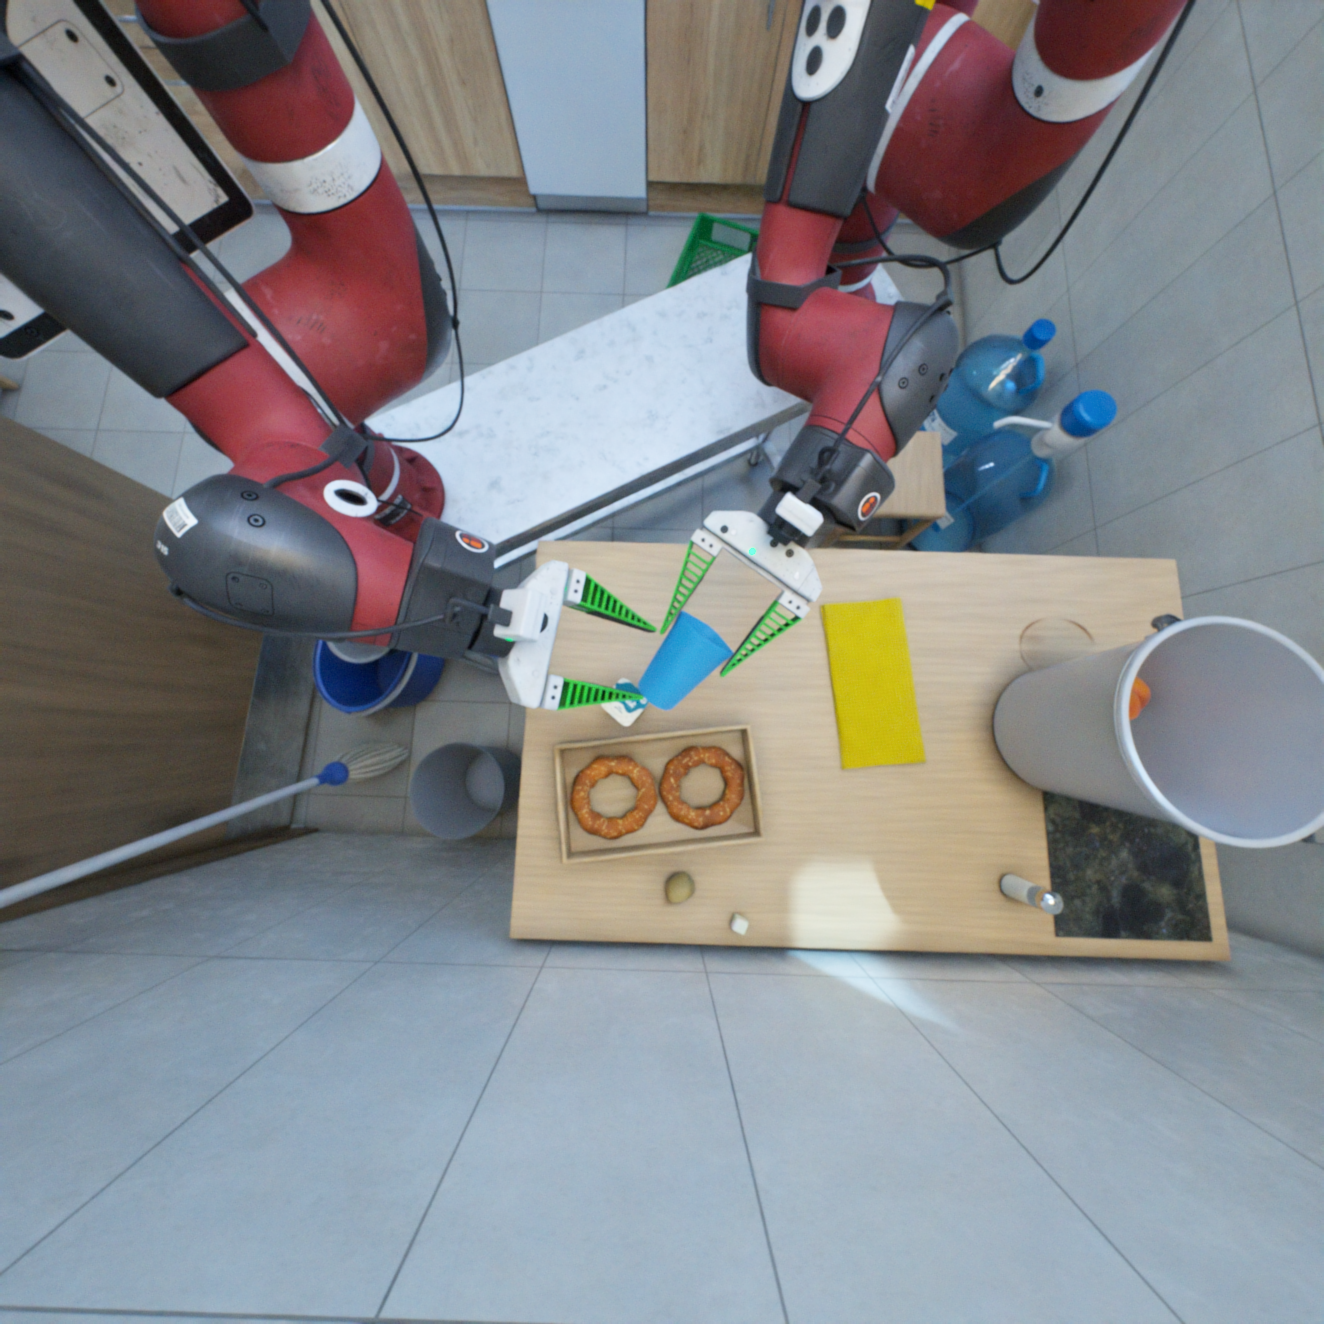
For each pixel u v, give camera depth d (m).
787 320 0.397
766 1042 0.509
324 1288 0.274
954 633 0.790
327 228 0.376
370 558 0.290
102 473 0.904
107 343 0.271
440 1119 0.396
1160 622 0.544
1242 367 0.890
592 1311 0.267
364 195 0.369
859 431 0.368
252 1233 0.303
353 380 0.456
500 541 0.780
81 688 0.893
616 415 0.813
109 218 0.245
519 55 1.327
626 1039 0.507
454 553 0.304
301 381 0.433
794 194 0.350
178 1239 0.298
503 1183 0.341
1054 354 1.319
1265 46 0.871
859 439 0.370
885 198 0.557
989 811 0.748
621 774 0.728
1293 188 0.826
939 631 0.791
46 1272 0.278
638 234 1.771
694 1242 0.306
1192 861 0.737
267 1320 0.259
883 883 0.732
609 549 0.810
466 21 1.272
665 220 1.781
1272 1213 0.337
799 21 0.308
